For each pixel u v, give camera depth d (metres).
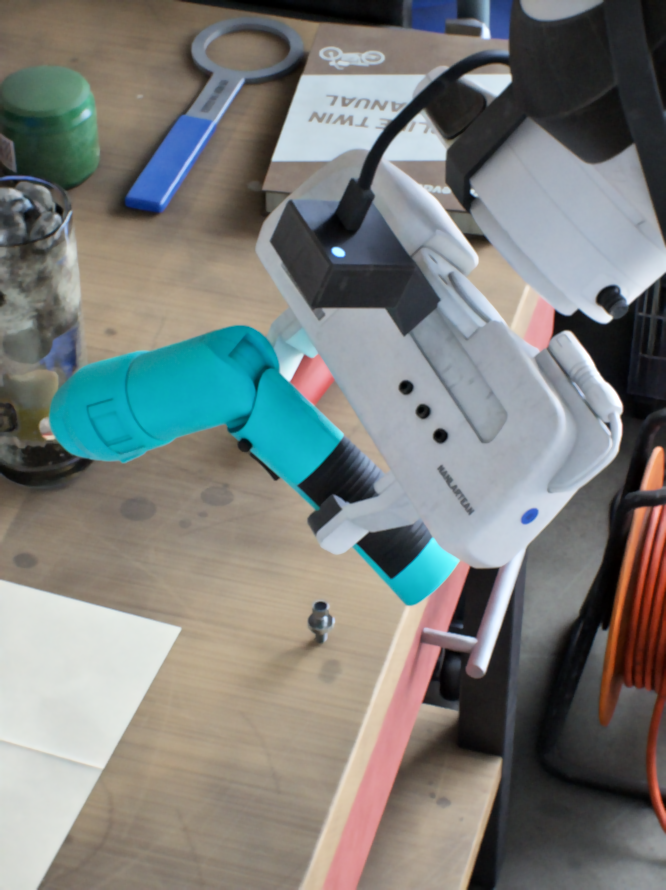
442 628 1.473
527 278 0.930
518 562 1.442
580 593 2.518
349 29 1.662
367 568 1.288
